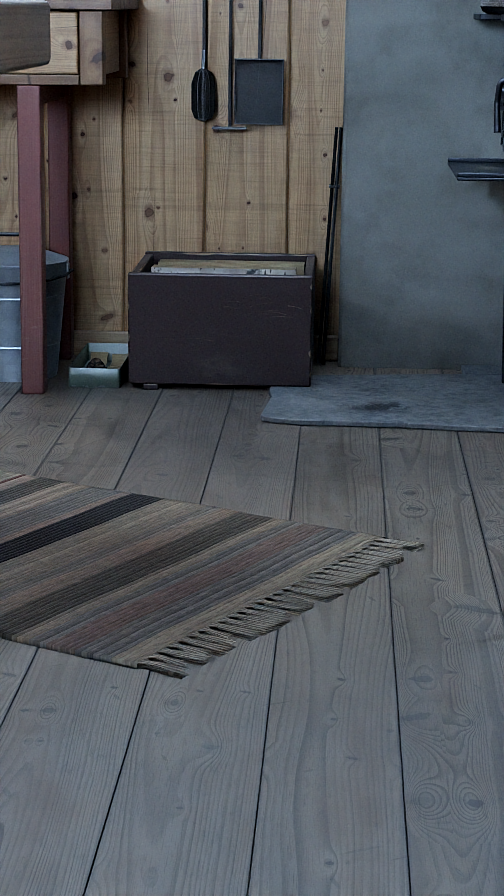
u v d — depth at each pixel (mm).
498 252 3807
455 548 2598
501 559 2549
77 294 3953
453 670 2122
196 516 2719
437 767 1851
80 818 1726
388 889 1594
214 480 2952
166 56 3824
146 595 2355
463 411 3418
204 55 3800
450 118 3748
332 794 1785
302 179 3871
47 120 3810
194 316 3596
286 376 3615
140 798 1771
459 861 1648
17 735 1919
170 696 2032
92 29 3407
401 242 3812
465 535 2662
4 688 2050
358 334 3864
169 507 2766
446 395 3556
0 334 3657
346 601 2362
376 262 3825
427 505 2819
